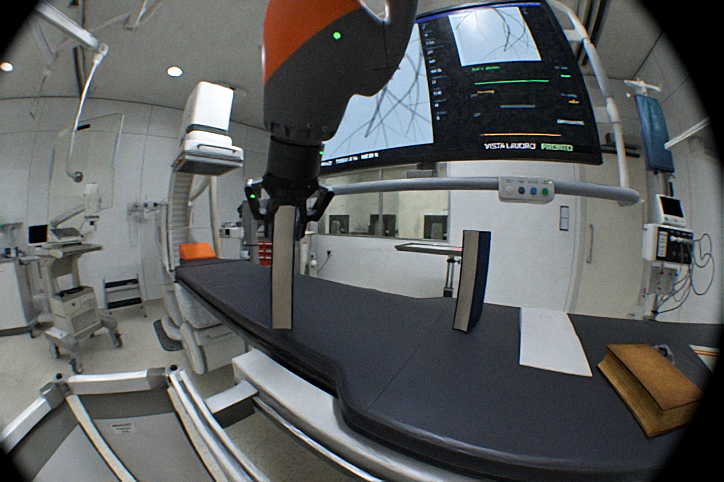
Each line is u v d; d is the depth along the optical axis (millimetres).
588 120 349
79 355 872
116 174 1953
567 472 79
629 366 125
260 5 1050
